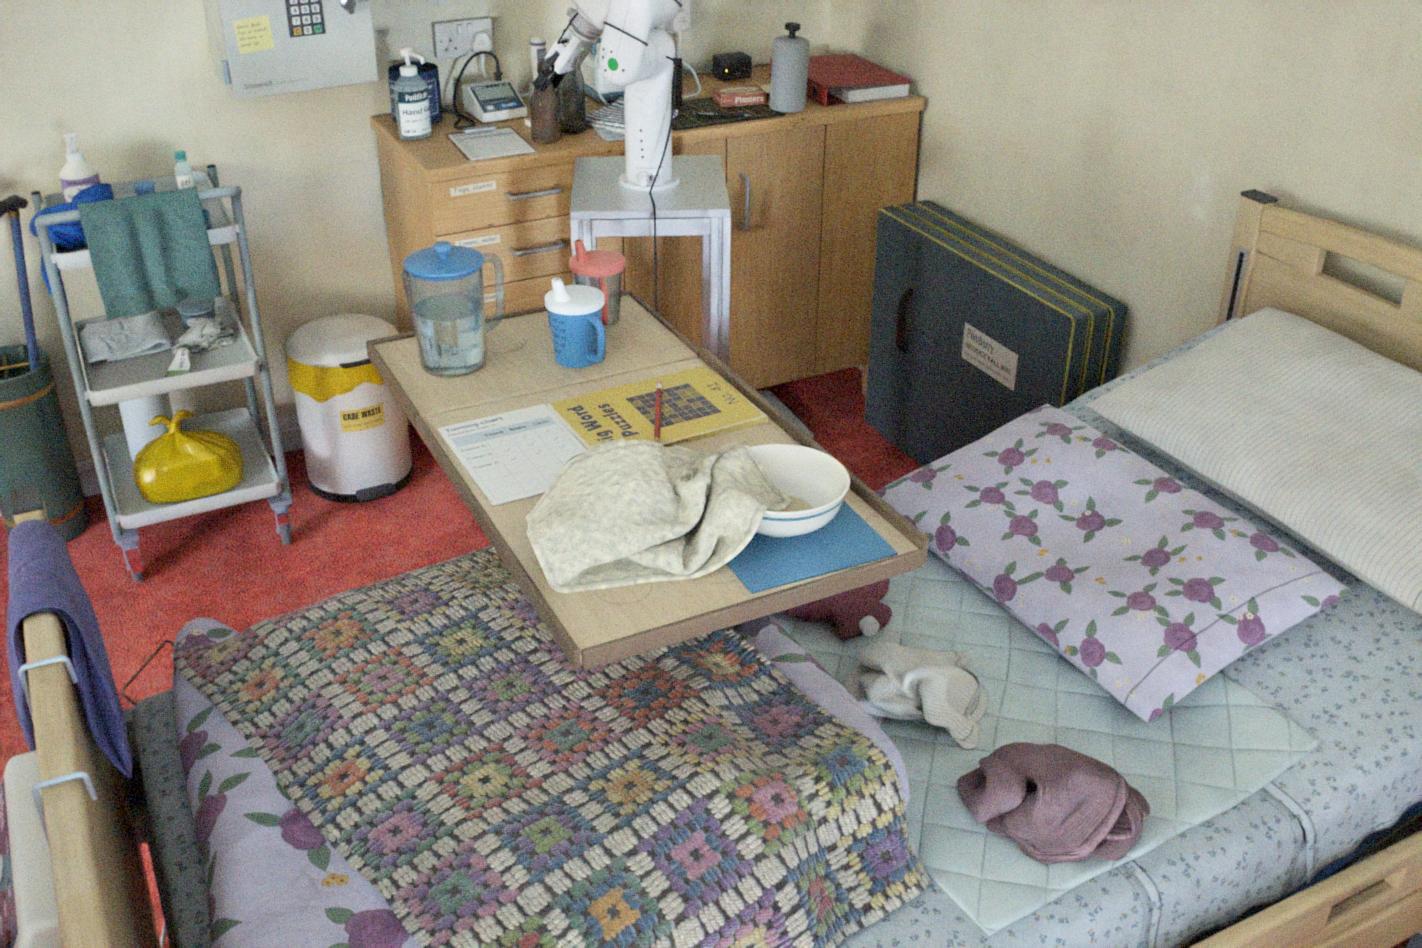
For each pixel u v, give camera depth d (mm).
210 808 1489
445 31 3281
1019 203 3224
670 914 1359
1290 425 2038
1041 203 3152
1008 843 1586
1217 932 1643
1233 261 2516
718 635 1711
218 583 3095
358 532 3281
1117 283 2983
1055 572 1916
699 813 1434
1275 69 2465
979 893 1518
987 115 3255
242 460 3189
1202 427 2089
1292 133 2465
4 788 1415
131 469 3243
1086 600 1851
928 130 3484
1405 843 1675
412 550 3214
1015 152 3193
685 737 1534
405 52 3037
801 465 1590
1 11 2856
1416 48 2196
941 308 3289
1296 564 1846
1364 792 1649
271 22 2876
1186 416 2117
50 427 3110
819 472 1579
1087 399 2365
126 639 2914
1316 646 1824
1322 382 2093
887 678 1769
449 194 2999
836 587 1467
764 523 1478
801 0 3709
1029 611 1889
